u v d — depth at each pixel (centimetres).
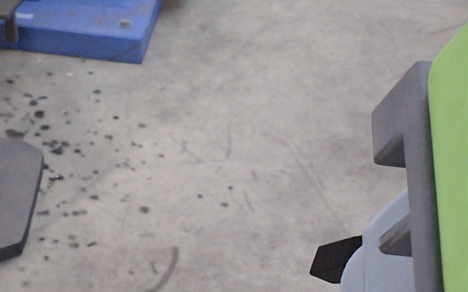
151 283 177.7
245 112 212.3
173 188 195.0
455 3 245.3
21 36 221.7
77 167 198.0
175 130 207.2
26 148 196.2
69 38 220.5
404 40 233.4
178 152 202.4
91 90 215.2
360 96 217.9
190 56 225.4
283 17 237.8
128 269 179.8
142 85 217.2
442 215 18.2
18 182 189.2
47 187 193.7
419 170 19.3
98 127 206.8
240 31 233.0
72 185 194.4
